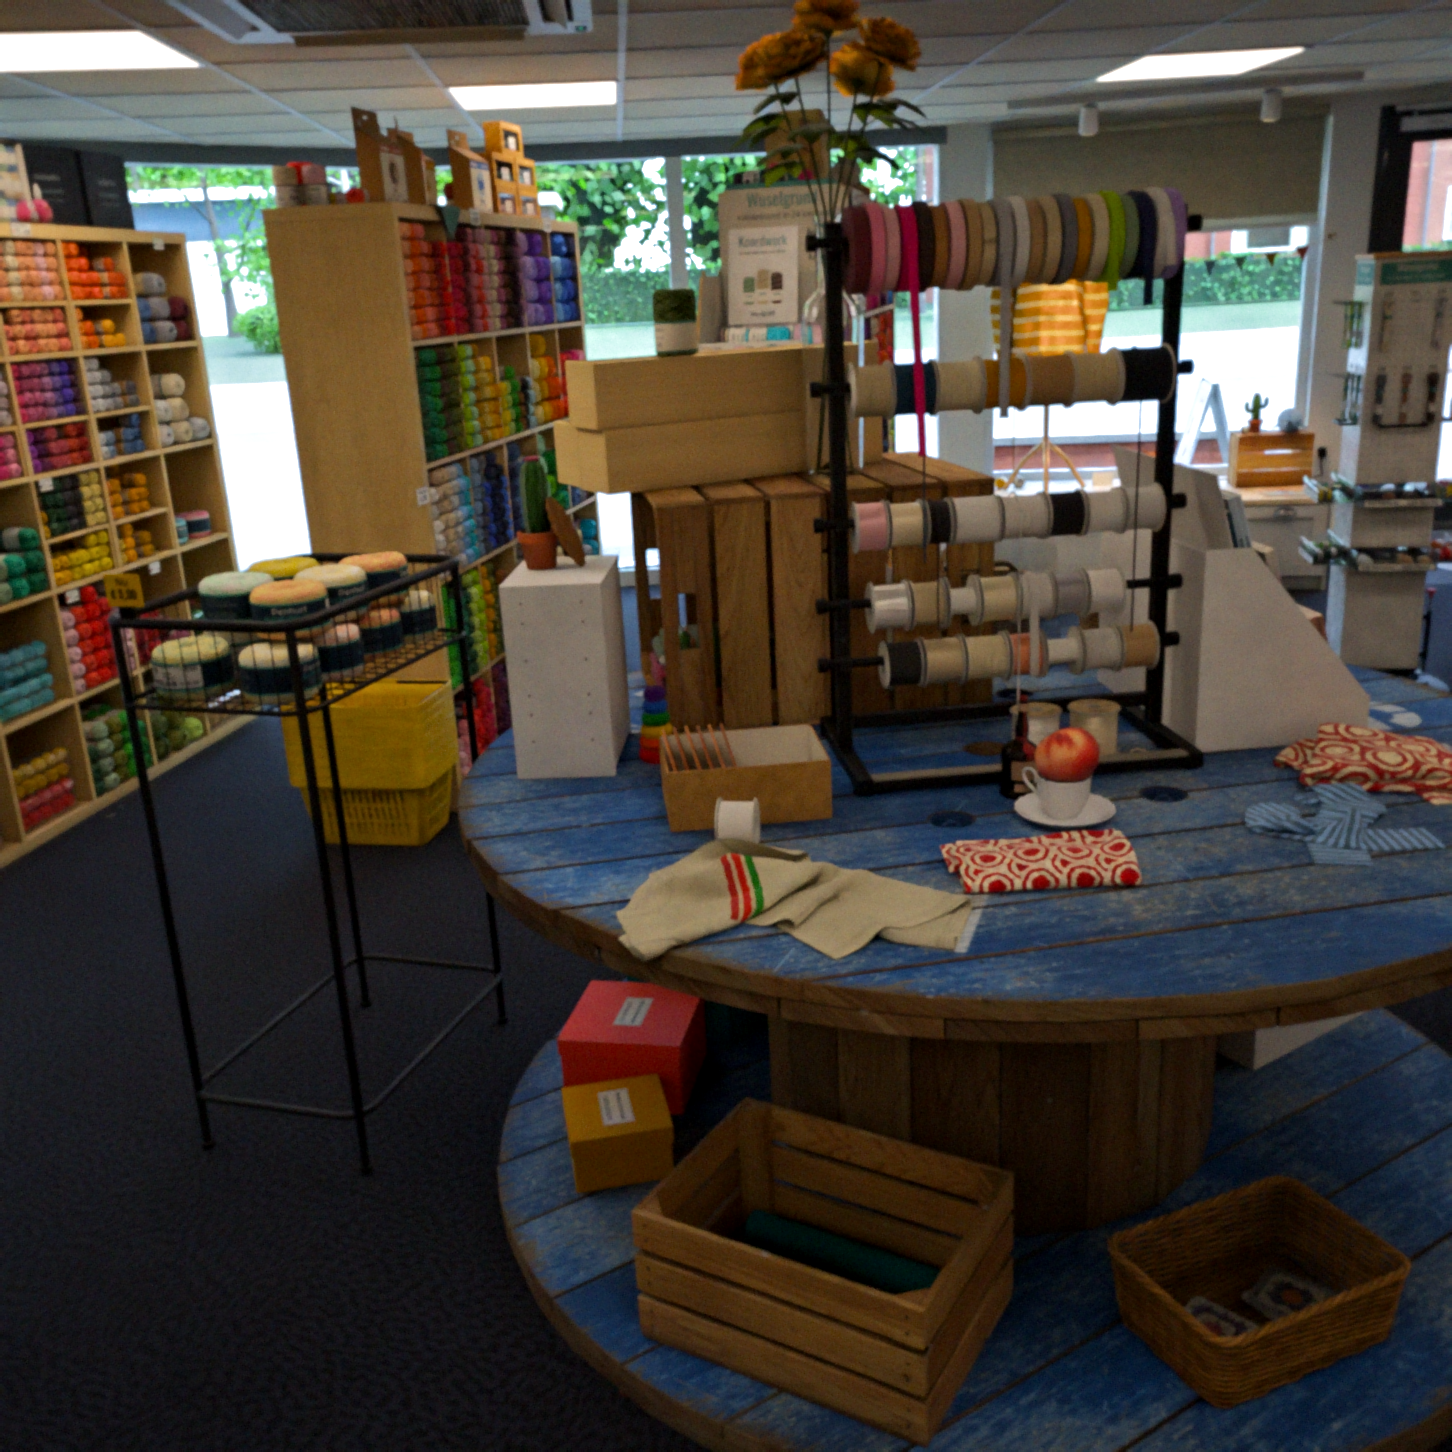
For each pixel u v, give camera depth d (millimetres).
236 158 6606
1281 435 7031
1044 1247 2291
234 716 5542
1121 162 7115
